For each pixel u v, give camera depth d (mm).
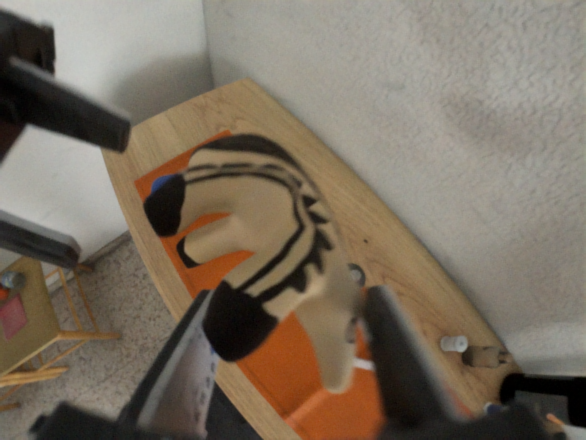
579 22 101
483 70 203
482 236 321
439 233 397
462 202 325
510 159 231
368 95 362
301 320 99
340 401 306
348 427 287
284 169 109
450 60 227
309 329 95
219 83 809
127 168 438
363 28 289
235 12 483
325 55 377
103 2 387
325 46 363
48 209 688
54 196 679
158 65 647
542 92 163
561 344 250
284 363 325
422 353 53
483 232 316
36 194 610
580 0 90
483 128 242
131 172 435
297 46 412
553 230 217
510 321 334
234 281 70
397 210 461
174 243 384
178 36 612
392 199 457
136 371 902
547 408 215
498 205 275
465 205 323
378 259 419
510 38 160
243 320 64
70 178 691
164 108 797
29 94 57
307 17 348
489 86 208
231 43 585
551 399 215
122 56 540
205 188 89
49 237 53
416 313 382
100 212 918
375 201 474
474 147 266
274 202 98
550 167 192
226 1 479
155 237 384
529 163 212
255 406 291
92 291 1027
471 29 185
